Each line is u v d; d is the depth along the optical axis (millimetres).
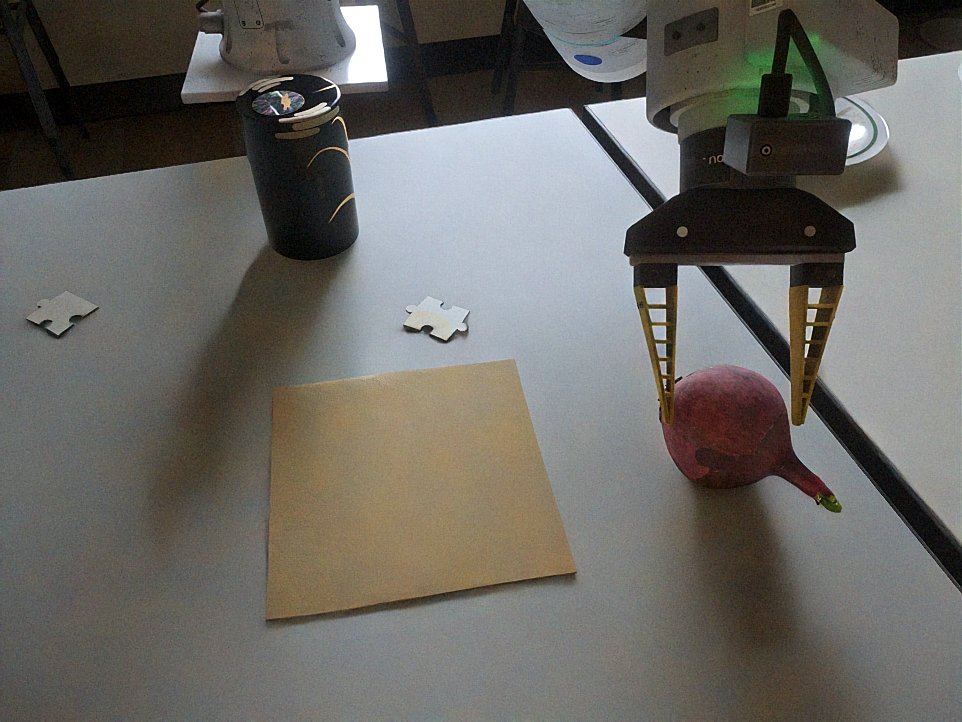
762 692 361
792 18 315
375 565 405
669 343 406
